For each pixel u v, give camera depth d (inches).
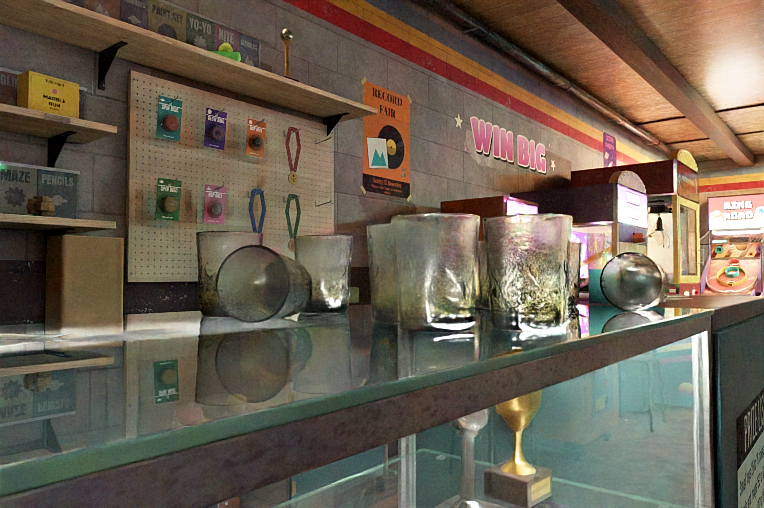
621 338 21.01
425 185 140.77
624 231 153.26
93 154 79.87
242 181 97.98
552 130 200.00
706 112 232.98
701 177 352.34
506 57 174.88
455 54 152.65
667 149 303.30
